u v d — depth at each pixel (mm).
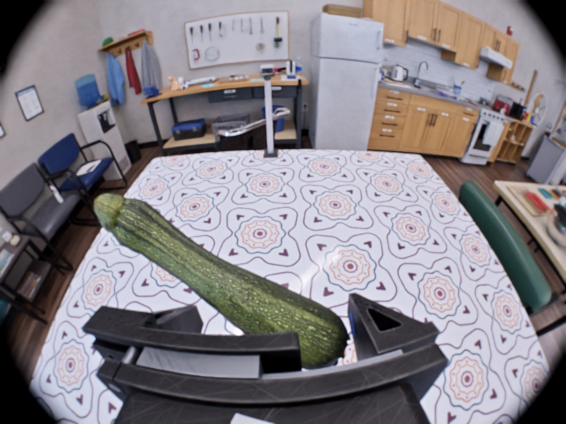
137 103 2382
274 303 96
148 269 463
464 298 376
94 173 1519
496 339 277
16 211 866
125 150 2245
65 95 1351
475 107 1867
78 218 1661
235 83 1811
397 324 82
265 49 2085
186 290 430
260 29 1874
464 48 1617
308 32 1967
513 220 1576
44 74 995
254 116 2694
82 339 290
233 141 1048
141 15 1579
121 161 2181
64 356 244
